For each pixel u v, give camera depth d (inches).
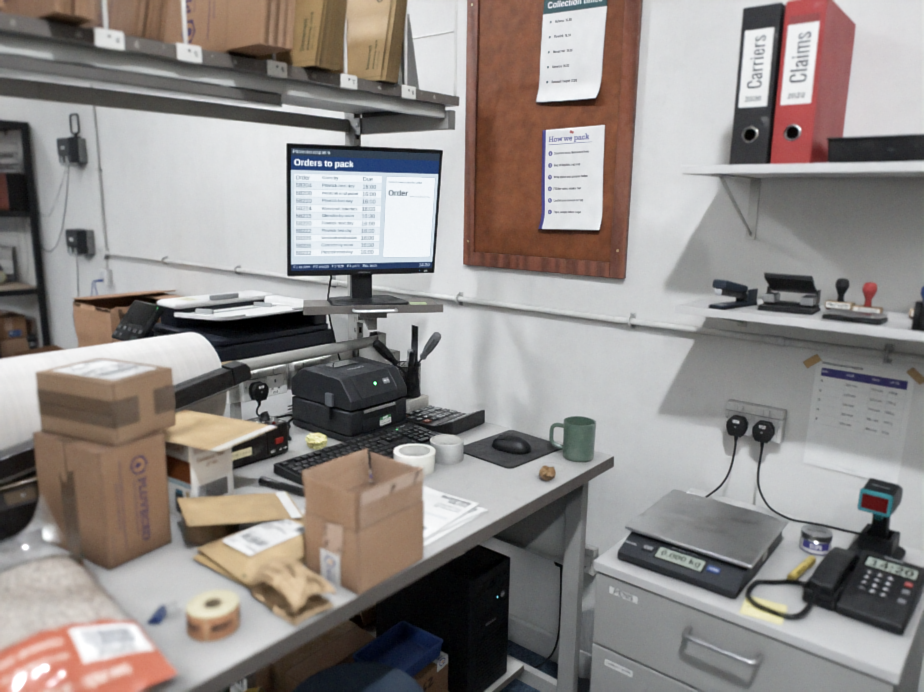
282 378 82.45
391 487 46.68
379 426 76.35
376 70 67.82
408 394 85.12
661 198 77.25
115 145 153.68
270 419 71.01
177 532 54.09
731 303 65.60
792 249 69.51
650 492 83.23
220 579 47.57
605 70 78.76
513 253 90.24
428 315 101.84
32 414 55.55
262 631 41.97
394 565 48.20
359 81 66.30
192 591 46.08
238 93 57.77
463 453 70.14
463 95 92.27
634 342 81.77
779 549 64.51
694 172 62.73
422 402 85.57
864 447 67.86
